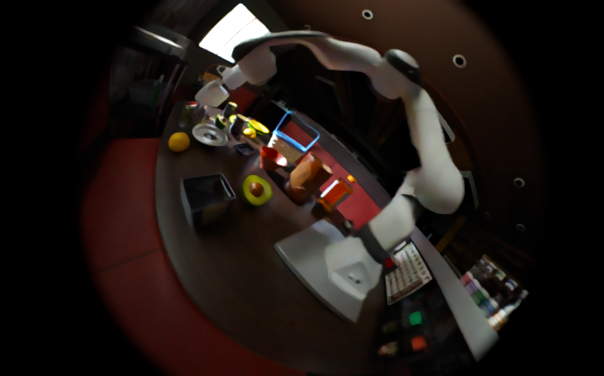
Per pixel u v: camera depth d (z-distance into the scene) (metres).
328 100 4.613
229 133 0.416
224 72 0.164
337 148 1.154
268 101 7.015
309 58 2.179
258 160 0.453
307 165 0.401
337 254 0.270
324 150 1.175
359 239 0.257
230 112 0.488
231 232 0.180
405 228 0.192
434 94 0.605
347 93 2.993
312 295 0.182
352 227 0.558
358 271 0.224
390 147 3.689
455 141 0.759
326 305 0.168
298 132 1.236
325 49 0.141
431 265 0.216
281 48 1.413
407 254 0.427
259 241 0.216
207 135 0.258
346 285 0.227
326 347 0.060
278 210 0.335
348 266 0.228
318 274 0.224
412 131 0.207
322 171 0.392
